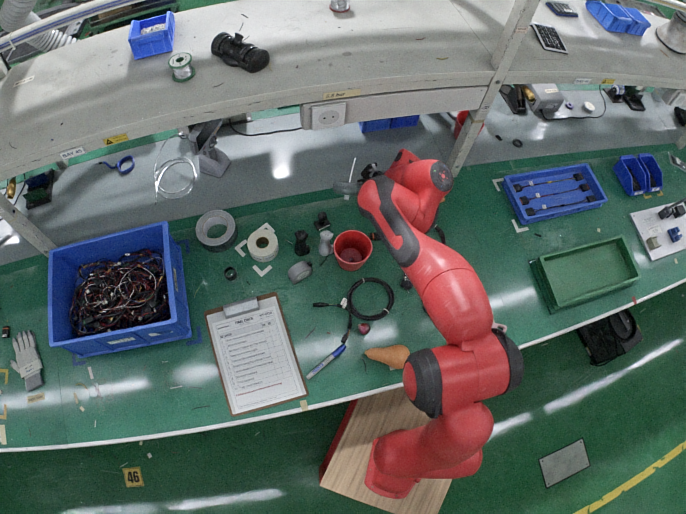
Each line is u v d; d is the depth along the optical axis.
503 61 0.953
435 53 0.991
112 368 1.093
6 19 0.635
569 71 1.034
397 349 1.134
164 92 0.872
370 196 0.877
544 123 1.626
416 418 1.259
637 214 1.467
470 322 0.660
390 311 1.241
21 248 1.210
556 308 1.273
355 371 1.162
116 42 0.948
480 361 0.670
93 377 1.073
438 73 0.958
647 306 2.207
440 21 1.059
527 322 1.260
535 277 1.326
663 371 2.041
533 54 1.044
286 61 0.934
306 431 1.813
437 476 0.864
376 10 1.054
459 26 1.058
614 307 1.306
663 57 1.188
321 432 1.817
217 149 1.342
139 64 0.911
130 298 1.081
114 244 1.121
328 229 1.333
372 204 0.870
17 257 1.194
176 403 1.077
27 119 0.824
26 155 0.780
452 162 1.378
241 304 1.194
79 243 1.062
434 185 0.888
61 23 0.543
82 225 1.268
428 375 0.653
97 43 0.947
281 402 1.107
